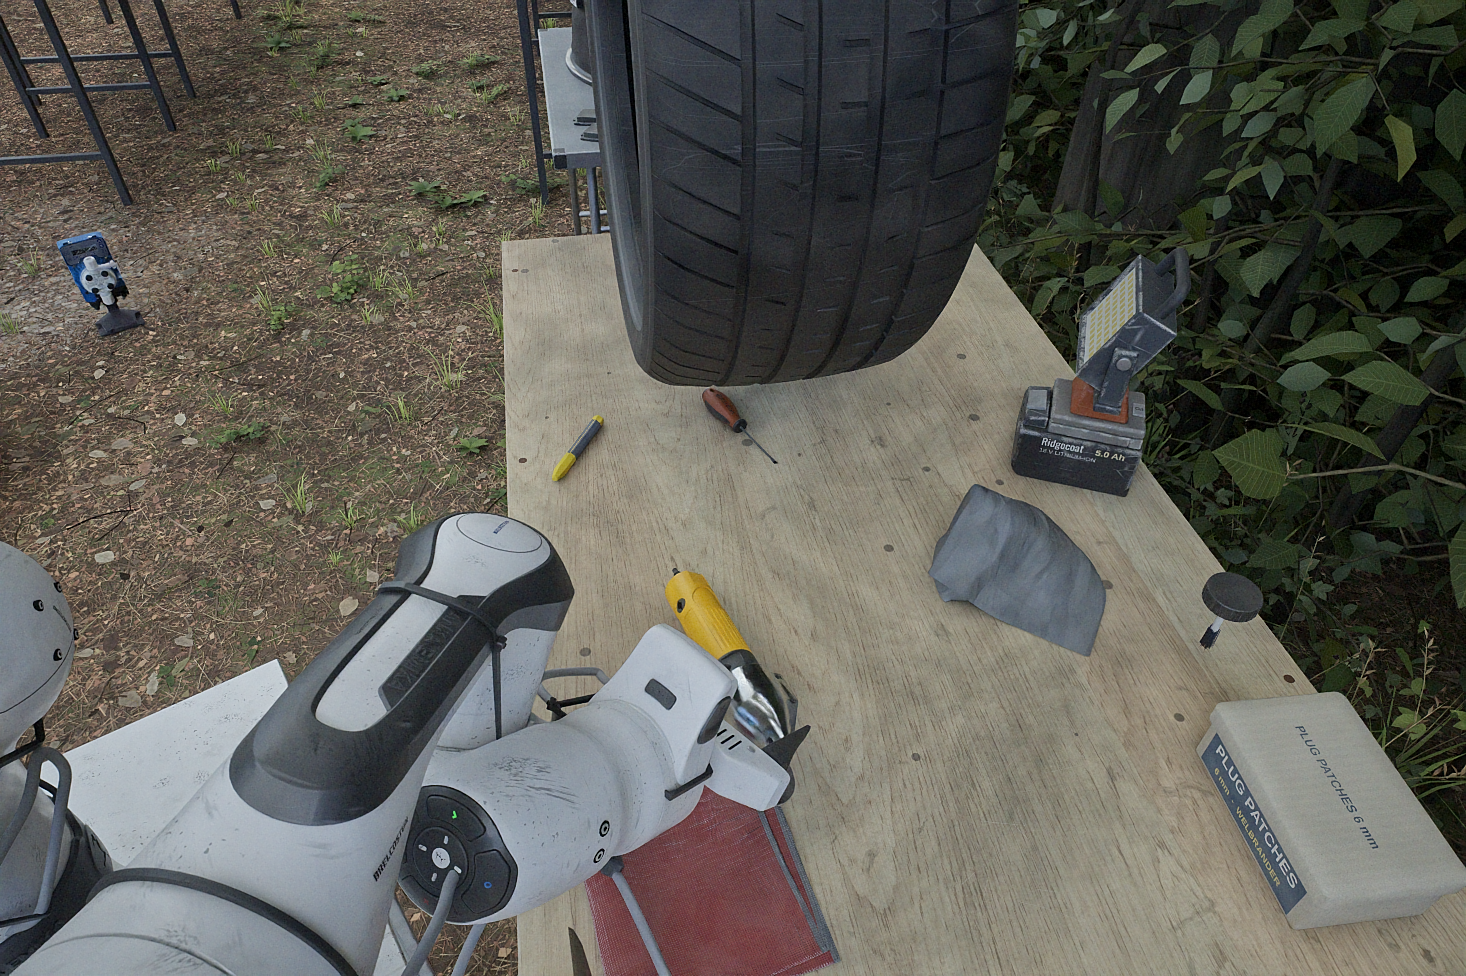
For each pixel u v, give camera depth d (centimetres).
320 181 335.7
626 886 54.8
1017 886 71.2
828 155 63.2
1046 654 87.1
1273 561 151.5
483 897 45.5
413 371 254.7
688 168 62.8
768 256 68.0
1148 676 85.5
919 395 115.5
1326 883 65.3
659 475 104.2
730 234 66.3
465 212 321.4
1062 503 101.9
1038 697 83.6
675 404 113.5
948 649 87.3
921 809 75.7
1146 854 73.2
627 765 53.4
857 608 90.8
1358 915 68.5
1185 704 83.3
